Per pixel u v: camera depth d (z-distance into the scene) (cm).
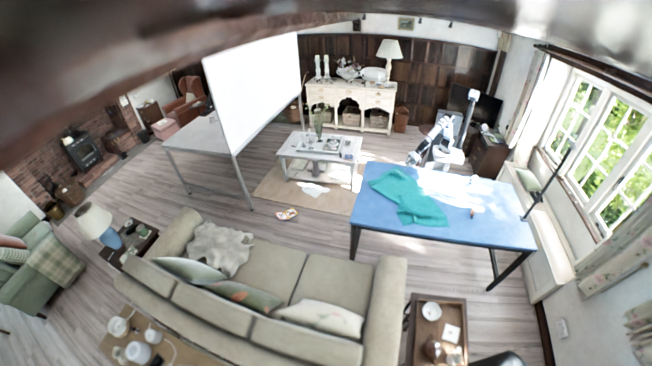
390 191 178.7
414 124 428.5
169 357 83.1
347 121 417.4
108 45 32.2
